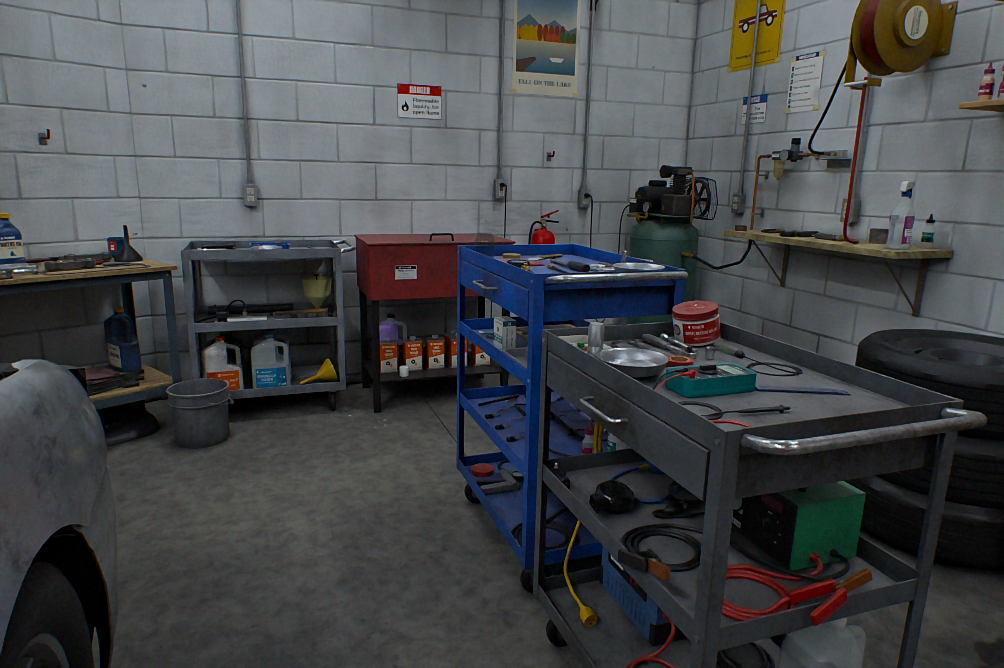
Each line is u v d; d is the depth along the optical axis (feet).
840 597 3.758
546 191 13.438
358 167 12.104
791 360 5.003
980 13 8.392
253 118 11.348
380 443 10.149
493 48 12.445
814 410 3.978
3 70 9.418
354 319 12.700
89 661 3.922
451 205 12.842
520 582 6.747
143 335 11.457
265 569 6.874
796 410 3.971
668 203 12.749
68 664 3.712
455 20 12.103
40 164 9.928
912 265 9.473
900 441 3.838
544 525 5.766
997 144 8.293
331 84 11.647
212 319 11.223
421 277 11.141
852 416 3.531
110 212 10.750
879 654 5.825
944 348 8.223
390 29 11.765
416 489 8.692
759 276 12.418
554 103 13.085
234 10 10.896
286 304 11.925
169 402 9.785
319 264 12.253
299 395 12.249
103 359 11.035
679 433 3.632
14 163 9.694
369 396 12.277
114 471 9.019
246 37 11.042
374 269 10.845
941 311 9.107
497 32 12.404
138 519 7.799
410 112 12.189
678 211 12.669
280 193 11.756
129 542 7.316
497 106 12.717
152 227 11.196
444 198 12.769
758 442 3.177
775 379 4.586
